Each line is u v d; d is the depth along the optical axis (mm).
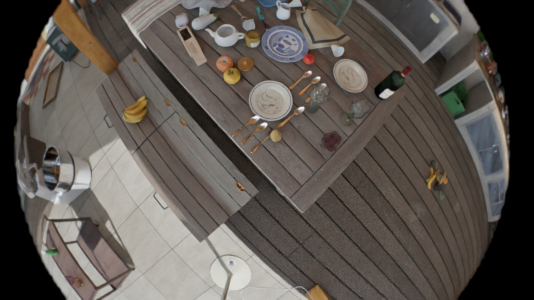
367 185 1780
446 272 1599
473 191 1802
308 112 1081
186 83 1085
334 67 1110
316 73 1121
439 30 1455
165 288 1545
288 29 1142
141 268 1566
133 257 1581
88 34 1021
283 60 1102
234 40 1087
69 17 709
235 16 1177
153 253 1605
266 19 1177
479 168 1792
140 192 1696
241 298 1568
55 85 1844
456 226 1717
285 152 1042
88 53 1160
